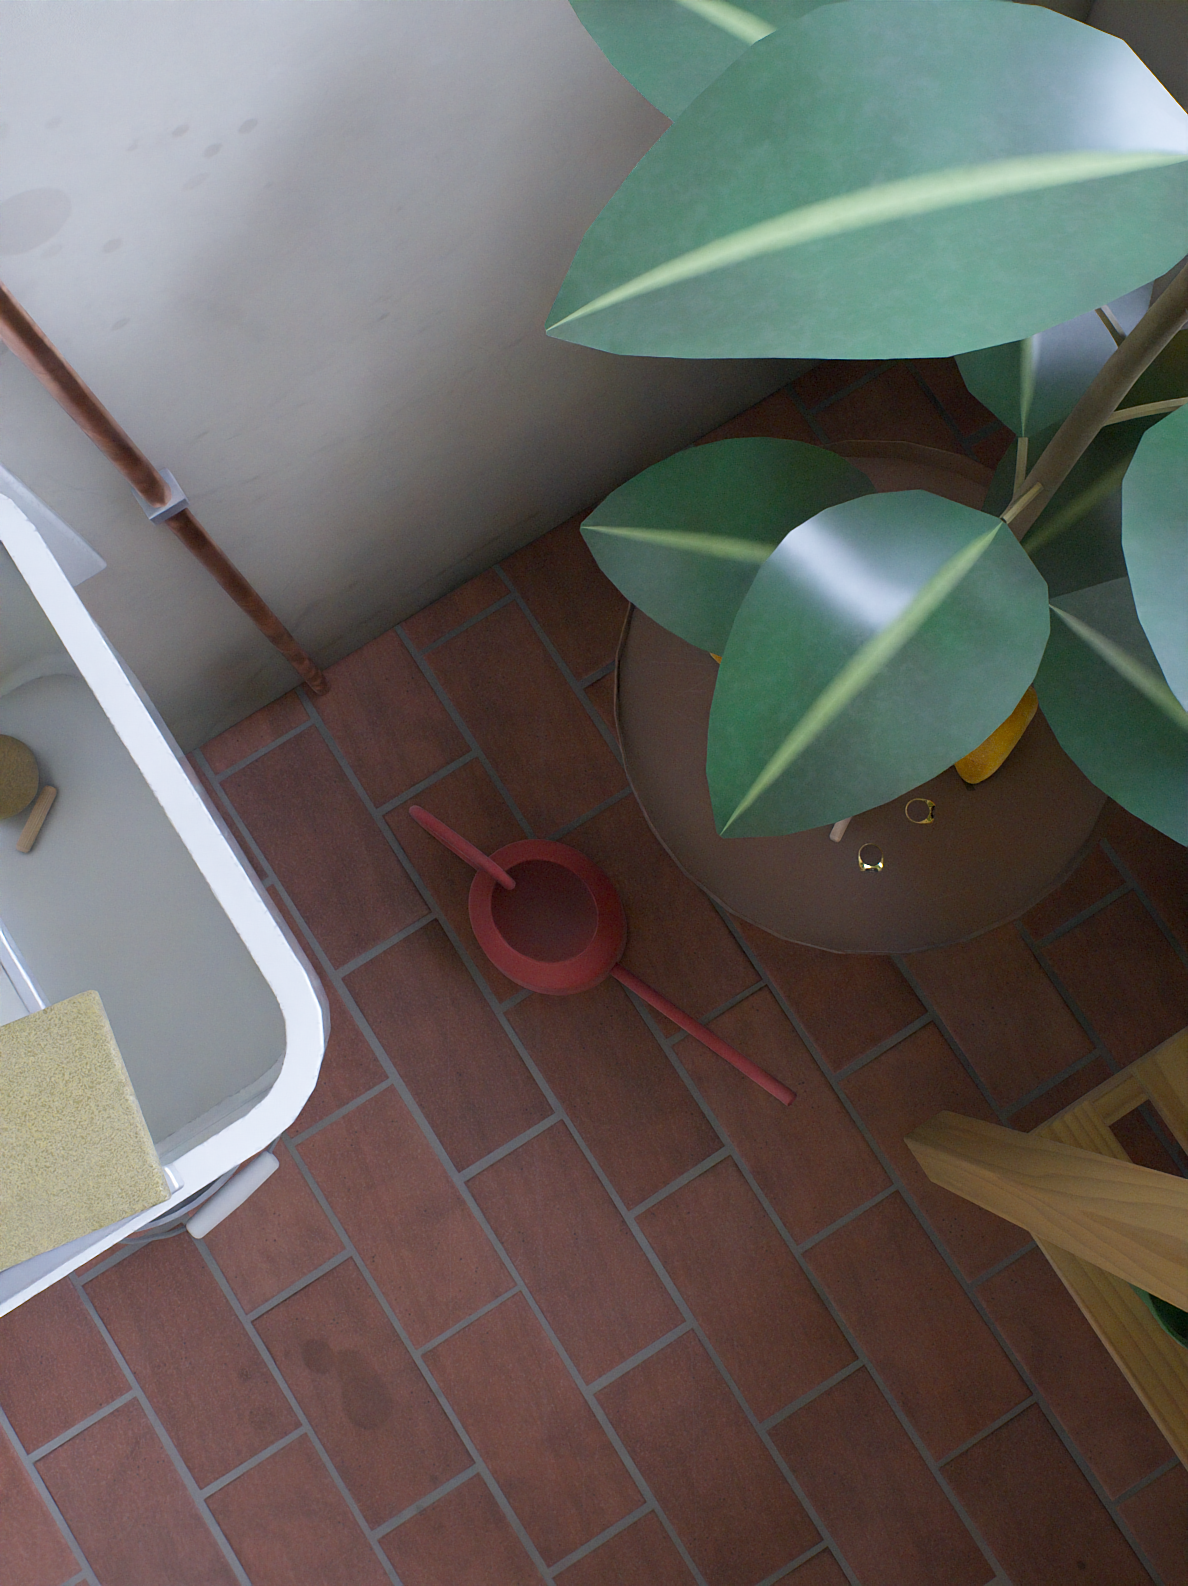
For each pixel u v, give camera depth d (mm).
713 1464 1257
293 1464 1258
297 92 634
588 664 1358
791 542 591
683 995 1315
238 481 925
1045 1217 913
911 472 1076
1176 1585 1241
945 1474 1255
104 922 853
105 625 1001
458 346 934
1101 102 377
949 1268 1281
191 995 847
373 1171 1294
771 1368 1269
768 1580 1245
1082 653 713
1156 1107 1062
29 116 559
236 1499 1254
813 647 590
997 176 371
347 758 1347
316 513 1037
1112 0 1002
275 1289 1279
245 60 598
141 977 849
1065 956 1318
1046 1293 1276
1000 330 344
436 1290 1279
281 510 999
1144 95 378
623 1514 1252
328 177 699
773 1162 1293
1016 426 679
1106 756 687
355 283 797
